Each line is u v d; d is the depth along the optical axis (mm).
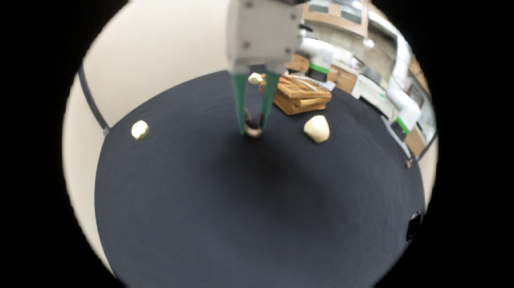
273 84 130
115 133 220
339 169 158
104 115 194
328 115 273
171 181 140
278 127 224
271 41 76
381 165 153
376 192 114
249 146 190
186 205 120
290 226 108
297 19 57
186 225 103
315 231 99
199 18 274
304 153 181
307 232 100
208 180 147
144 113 285
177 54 354
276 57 92
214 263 75
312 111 279
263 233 104
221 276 64
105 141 192
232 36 69
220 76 491
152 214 101
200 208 120
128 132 219
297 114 262
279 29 66
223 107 274
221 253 85
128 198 104
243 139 200
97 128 155
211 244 92
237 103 141
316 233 97
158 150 178
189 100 313
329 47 341
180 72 432
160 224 95
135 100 320
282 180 149
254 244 95
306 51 420
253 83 395
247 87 372
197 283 50
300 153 181
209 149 184
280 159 173
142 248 60
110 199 86
